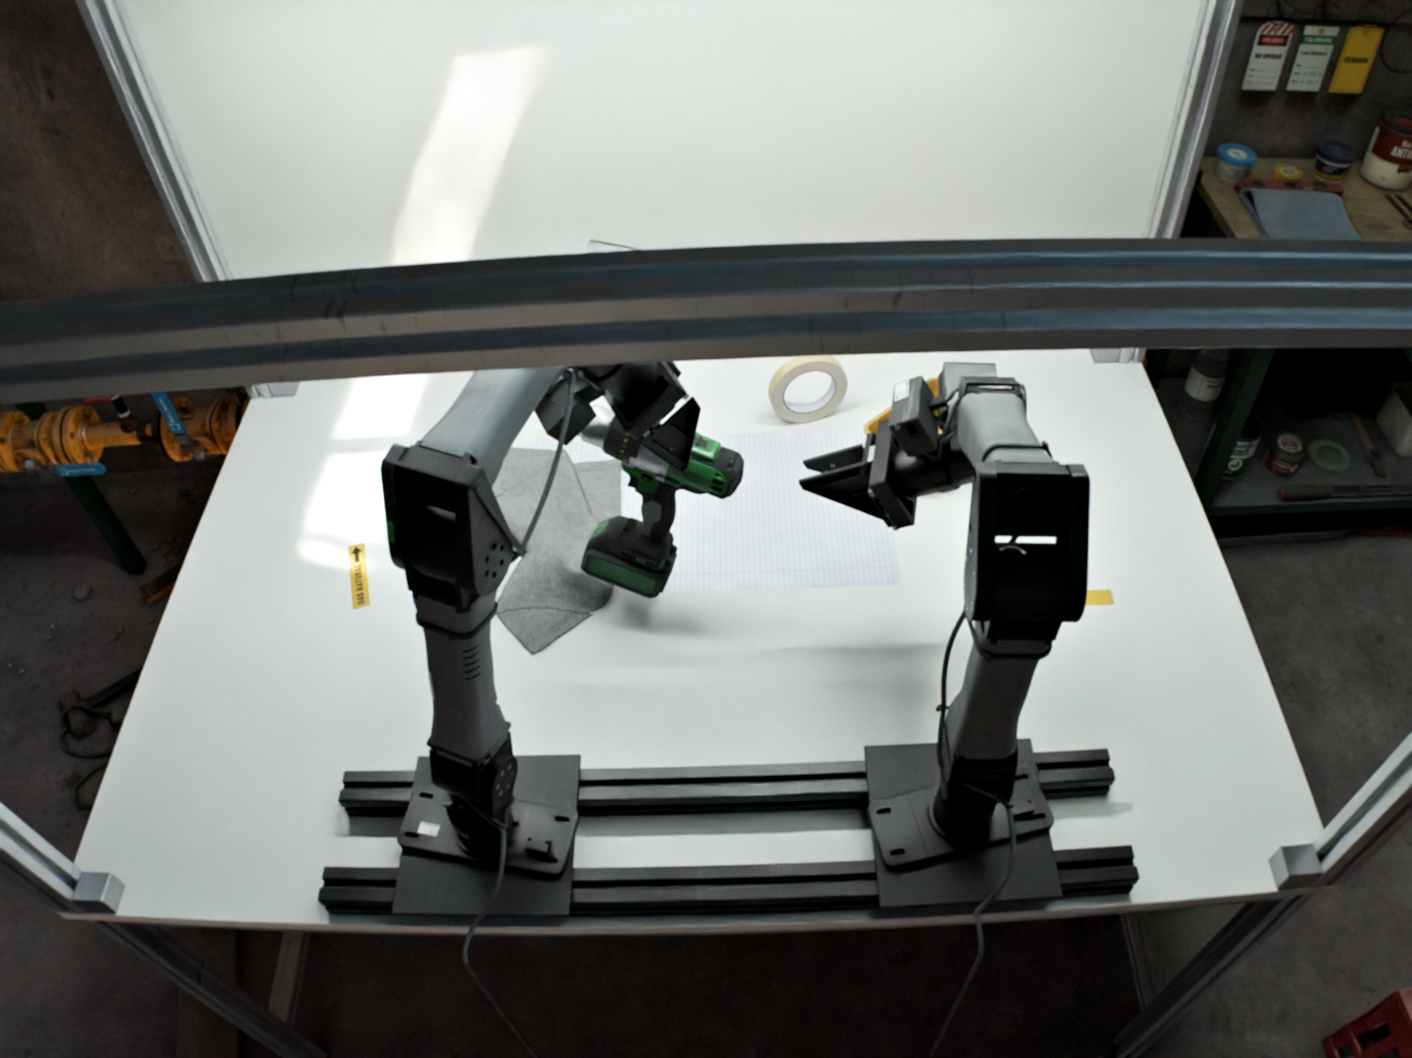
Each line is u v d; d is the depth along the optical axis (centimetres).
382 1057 171.8
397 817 116.3
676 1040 172.9
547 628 132.8
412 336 50.0
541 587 136.2
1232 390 198.4
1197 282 46.9
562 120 135.0
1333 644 219.0
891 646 129.1
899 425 102.1
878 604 133.4
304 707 126.4
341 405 163.5
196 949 182.3
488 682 95.1
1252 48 186.6
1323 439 233.0
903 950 181.6
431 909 104.2
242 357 50.2
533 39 126.3
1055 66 129.1
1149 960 156.7
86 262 218.4
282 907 109.3
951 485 107.2
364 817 116.4
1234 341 49.3
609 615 134.1
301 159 137.8
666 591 136.2
